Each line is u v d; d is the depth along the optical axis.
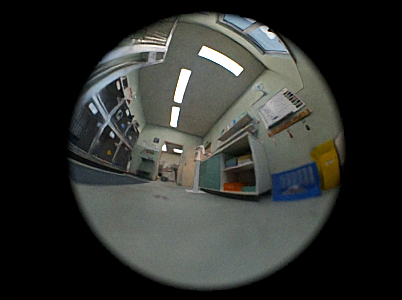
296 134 0.537
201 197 1.027
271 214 0.247
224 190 1.114
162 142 3.258
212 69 1.247
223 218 0.346
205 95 2.085
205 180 1.731
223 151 1.428
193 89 1.874
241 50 0.575
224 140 2.275
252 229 0.178
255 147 0.868
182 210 0.441
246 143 1.093
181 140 3.776
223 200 0.853
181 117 3.049
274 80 0.721
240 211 0.429
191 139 4.077
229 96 2.030
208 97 2.153
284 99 0.641
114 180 0.460
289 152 0.634
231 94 1.947
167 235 0.143
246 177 1.263
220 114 2.827
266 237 0.096
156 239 0.101
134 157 2.362
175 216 0.323
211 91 1.932
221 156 1.426
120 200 0.211
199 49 0.692
